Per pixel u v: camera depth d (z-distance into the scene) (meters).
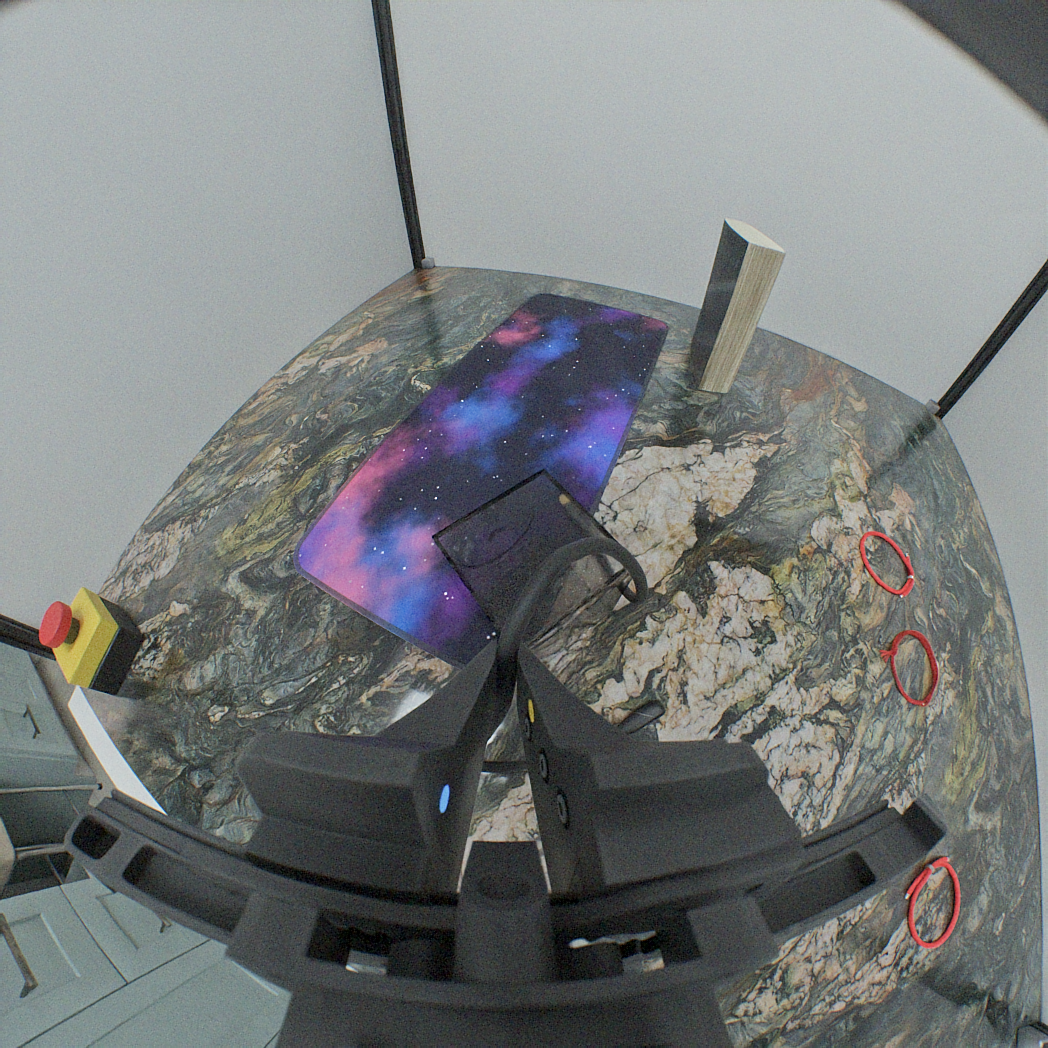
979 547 0.268
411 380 0.388
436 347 0.425
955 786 0.144
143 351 0.231
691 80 0.233
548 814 0.066
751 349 0.444
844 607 0.242
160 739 0.177
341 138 0.310
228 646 0.225
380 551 0.268
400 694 0.216
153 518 0.289
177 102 0.123
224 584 0.253
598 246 0.482
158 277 0.212
